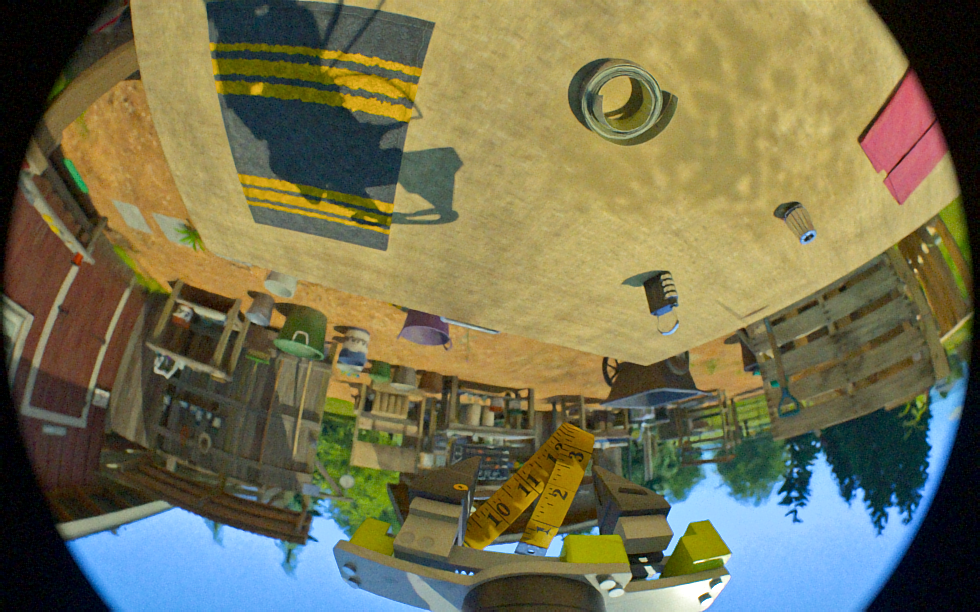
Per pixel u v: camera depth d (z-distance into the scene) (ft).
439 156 0.742
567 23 0.413
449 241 1.065
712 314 1.438
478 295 1.402
